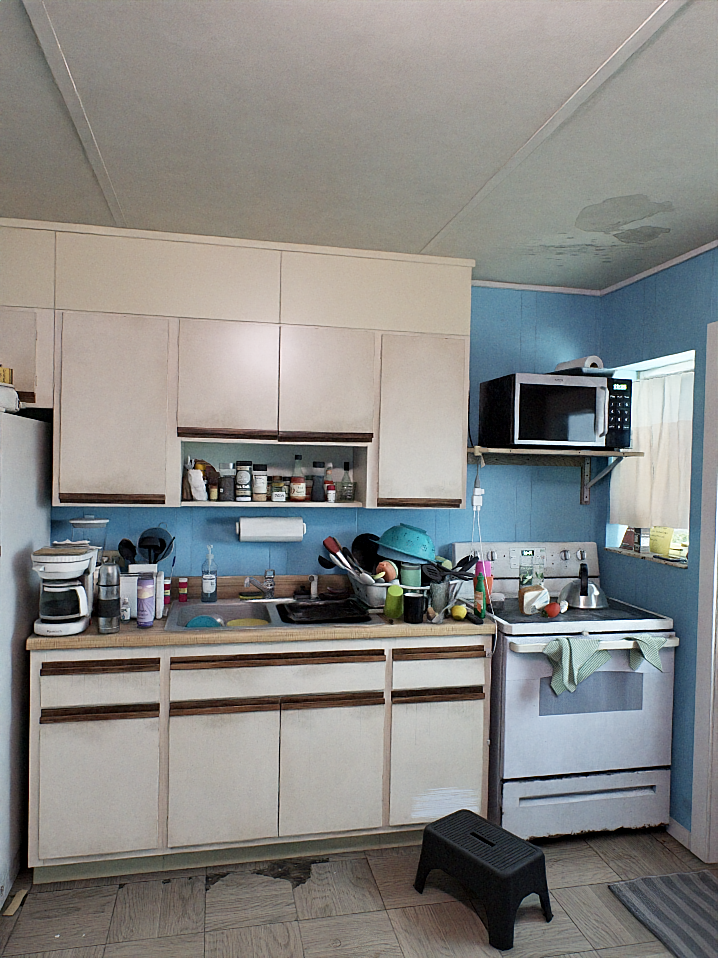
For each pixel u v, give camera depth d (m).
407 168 2.036
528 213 2.377
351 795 2.538
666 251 2.759
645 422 3.096
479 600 2.728
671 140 1.829
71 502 2.602
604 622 2.694
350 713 2.529
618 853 2.666
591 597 2.947
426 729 2.594
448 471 2.907
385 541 2.906
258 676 2.453
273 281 2.747
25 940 2.118
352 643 2.543
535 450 2.917
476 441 3.275
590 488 3.411
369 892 2.391
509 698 2.620
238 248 2.715
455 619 2.691
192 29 1.400
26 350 2.543
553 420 2.868
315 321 2.787
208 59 1.504
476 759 2.641
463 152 1.925
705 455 2.643
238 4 1.321
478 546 3.214
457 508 2.941
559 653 2.584
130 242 2.627
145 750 2.376
